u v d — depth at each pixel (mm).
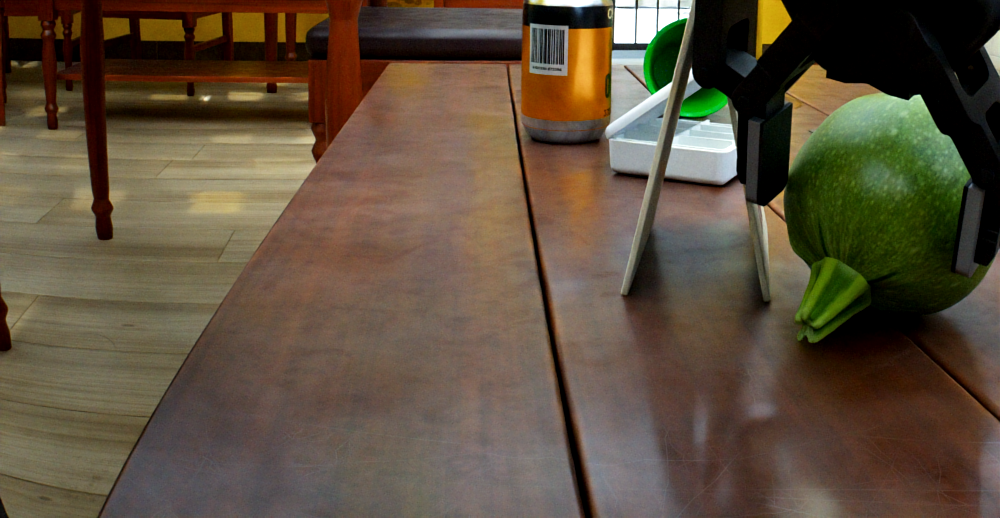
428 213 481
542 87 657
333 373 291
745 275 416
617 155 584
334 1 1139
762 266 383
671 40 855
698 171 569
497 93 863
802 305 345
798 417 286
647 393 298
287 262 389
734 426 279
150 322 1229
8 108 2508
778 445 268
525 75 667
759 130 346
